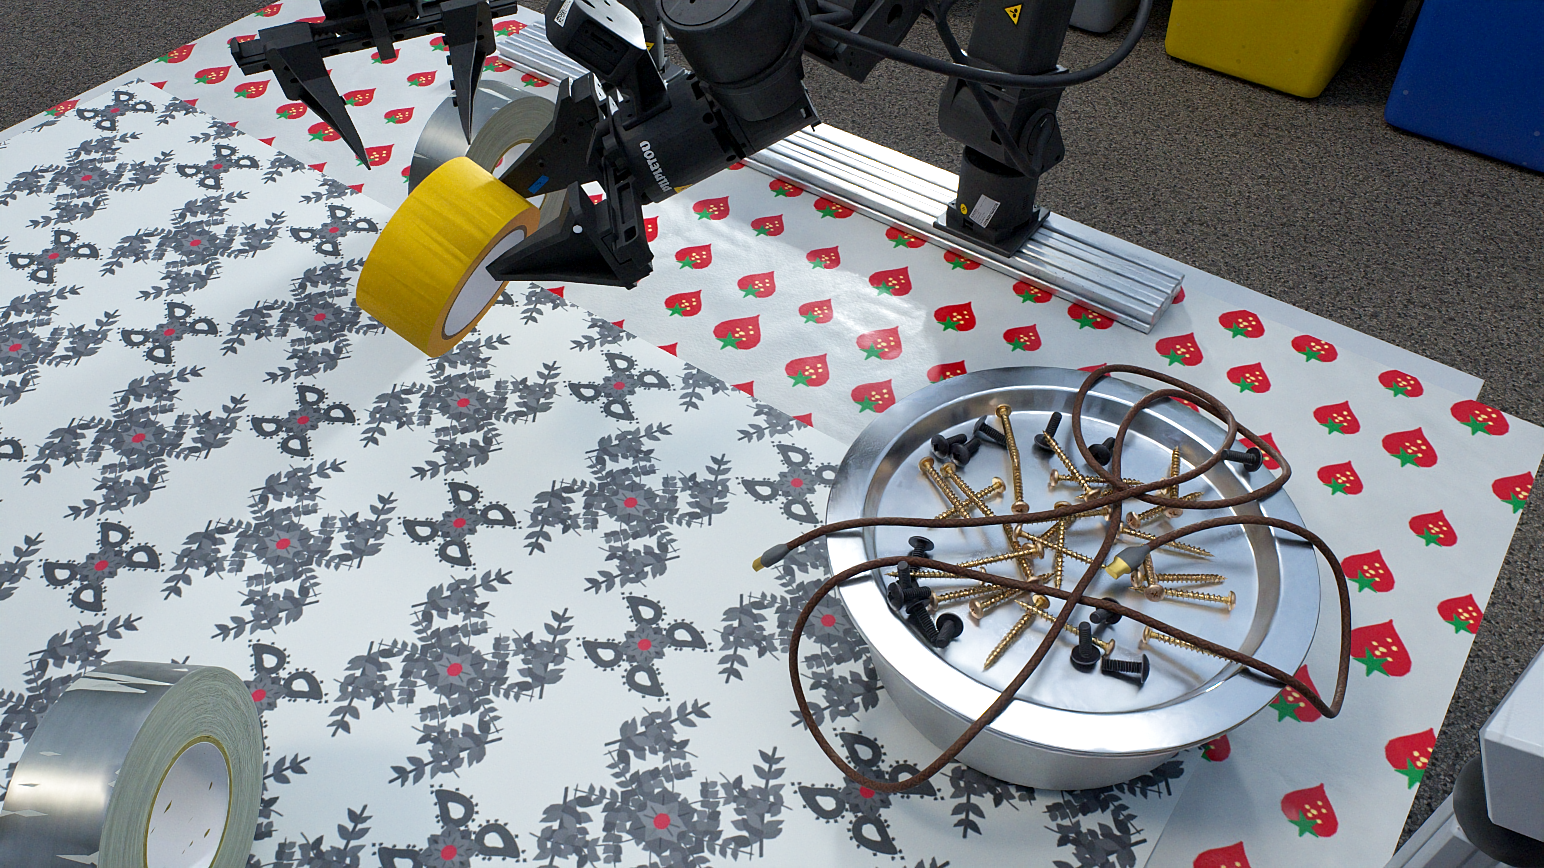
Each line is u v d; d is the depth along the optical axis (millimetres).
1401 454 801
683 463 794
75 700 515
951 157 2572
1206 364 862
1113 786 633
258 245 961
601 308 908
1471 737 1606
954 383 694
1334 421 822
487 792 632
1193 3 2705
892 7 674
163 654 692
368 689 675
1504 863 276
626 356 867
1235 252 2339
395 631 703
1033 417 692
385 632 702
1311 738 654
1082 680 570
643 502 771
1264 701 548
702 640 697
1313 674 682
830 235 970
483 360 865
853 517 623
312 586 725
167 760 525
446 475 788
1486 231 2383
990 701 547
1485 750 251
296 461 797
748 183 1022
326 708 667
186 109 1103
